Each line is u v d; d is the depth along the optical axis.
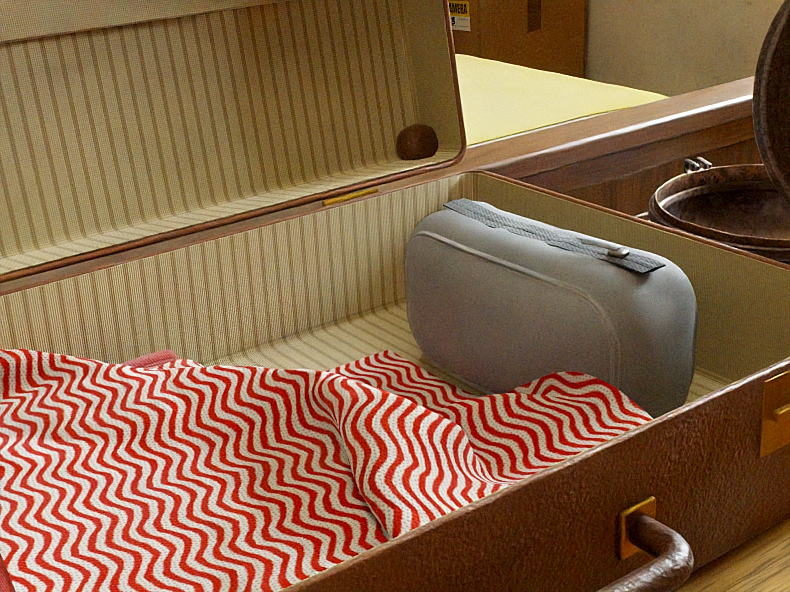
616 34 3.184
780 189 0.815
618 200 1.231
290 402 0.691
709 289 0.810
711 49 2.943
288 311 0.914
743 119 1.303
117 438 0.699
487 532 0.522
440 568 0.511
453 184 0.977
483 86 1.737
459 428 0.647
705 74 2.978
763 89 0.788
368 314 0.960
